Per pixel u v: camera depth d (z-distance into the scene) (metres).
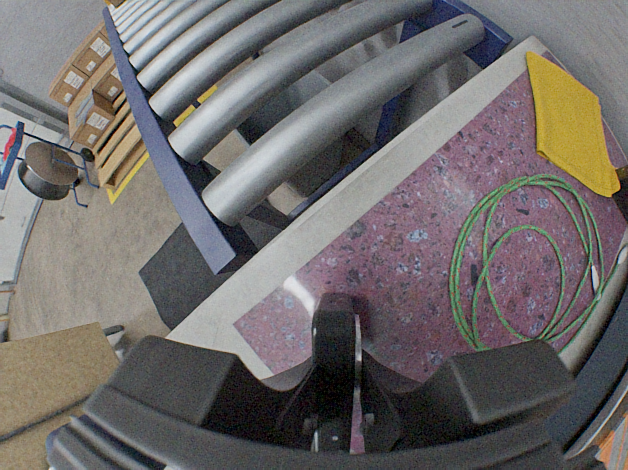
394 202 0.154
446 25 0.177
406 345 0.145
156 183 1.182
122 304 1.154
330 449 0.084
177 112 0.241
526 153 0.143
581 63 0.120
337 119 0.187
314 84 0.634
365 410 0.083
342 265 0.155
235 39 0.214
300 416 0.059
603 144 0.125
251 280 0.162
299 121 0.182
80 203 1.199
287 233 0.162
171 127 0.262
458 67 0.320
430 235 0.149
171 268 1.113
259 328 0.157
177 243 1.114
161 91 0.215
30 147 0.710
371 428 0.061
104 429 0.096
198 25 0.227
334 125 0.189
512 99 0.148
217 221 0.198
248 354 0.158
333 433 0.085
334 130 0.193
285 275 0.160
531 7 0.124
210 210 0.188
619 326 0.088
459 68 0.320
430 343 0.143
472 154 0.150
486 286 0.141
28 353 0.436
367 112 0.199
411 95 0.504
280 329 0.156
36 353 0.477
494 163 0.147
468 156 0.150
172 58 0.237
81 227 1.266
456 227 0.147
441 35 0.176
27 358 0.418
